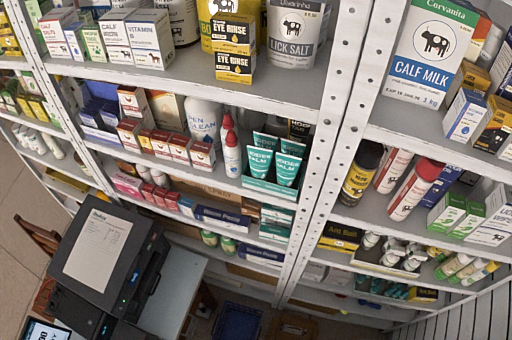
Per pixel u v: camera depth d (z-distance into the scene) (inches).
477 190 26.21
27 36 20.57
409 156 24.46
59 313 36.95
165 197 39.57
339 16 13.49
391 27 12.93
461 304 39.98
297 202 28.97
